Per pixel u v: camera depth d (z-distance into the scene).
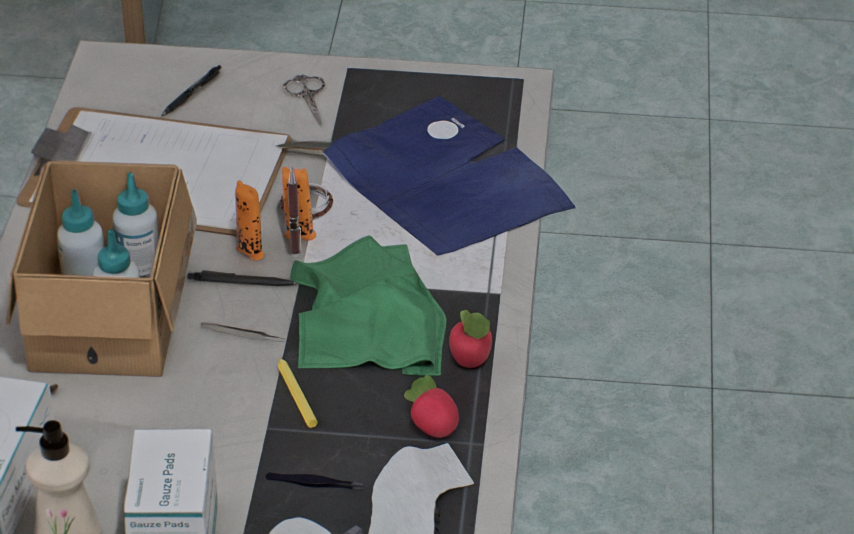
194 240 2.741
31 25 4.520
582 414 3.608
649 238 3.981
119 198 2.573
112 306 2.458
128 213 2.568
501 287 2.675
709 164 4.164
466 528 2.352
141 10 4.256
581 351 3.733
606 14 4.576
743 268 3.915
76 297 2.454
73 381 2.532
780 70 4.419
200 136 2.910
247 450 2.445
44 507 2.266
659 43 4.491
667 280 3.886
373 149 2.879
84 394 2.514
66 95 2.990
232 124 2.940
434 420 2.431
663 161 4.168
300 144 2.880
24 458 2.348
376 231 2.758
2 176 4.107
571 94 4.342
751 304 3.836
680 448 3.547
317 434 2.465
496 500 2.388
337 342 2.588
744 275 3.899
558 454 3.533
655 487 3.476
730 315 3.812
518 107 2.977
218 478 2.409
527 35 4.509
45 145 2.861
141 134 2.913
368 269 2.679
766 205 4.063
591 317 3.804
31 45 4.460
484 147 2.897
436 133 2.921
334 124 2.943
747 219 4.028
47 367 2.536
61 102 2.977
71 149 2.873
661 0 4.622
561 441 3.557
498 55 4.449
